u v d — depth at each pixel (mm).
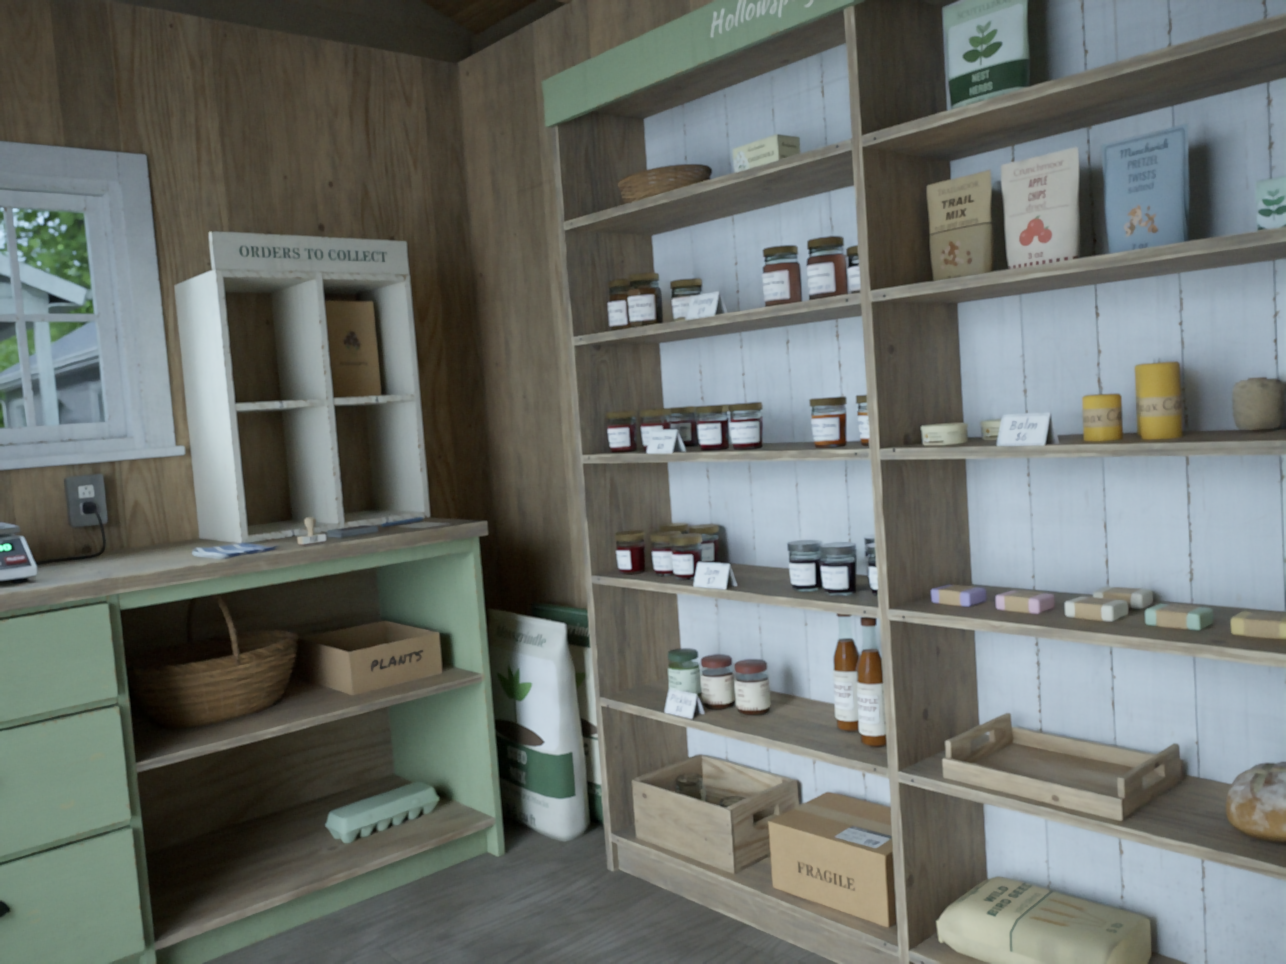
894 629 2015
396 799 2845
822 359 2423
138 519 2793
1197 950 1920
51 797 2136
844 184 2292
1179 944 1943
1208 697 1863
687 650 2631
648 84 2320
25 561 2213
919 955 2026
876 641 2387
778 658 2613
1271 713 1790
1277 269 1719
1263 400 1683
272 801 3013
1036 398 2048
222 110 2935
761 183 2216
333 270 2827
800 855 2281
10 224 2649
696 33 2200
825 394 2427
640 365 2779
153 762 2283
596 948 2339
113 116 2752
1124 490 1938
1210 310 1800
